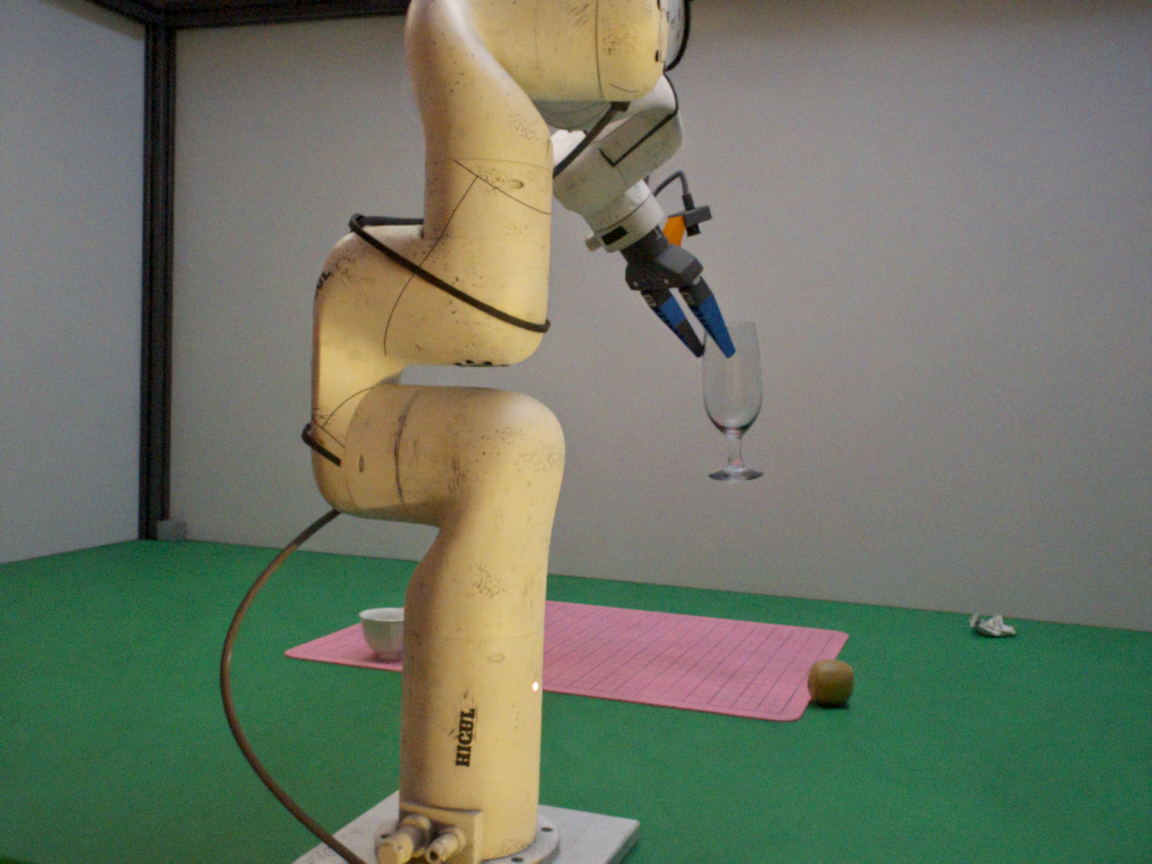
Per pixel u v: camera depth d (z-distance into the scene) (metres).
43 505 1.978
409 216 2.038
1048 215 1.709
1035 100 1.708
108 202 2.085
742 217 1.852
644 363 1.913
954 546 1.770
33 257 1.930
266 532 2.157
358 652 1.392
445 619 0.757
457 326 0.754
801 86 1.814
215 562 1.982
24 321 1.919
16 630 1.455
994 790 1.005
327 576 1.889
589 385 1.945
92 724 1.098
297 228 2.110
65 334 2.005
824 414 1.823
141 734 1.074
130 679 1.253
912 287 1.774
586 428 1.950
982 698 1.297
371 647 1.354
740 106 1.845
